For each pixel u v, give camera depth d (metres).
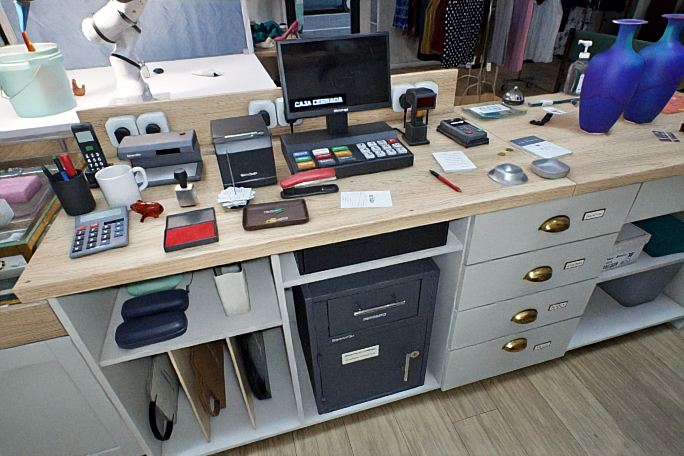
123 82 1.845
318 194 0.992
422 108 1.143
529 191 0.971
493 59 3.449
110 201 0.935
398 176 1.063
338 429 1.425
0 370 0.954
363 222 0.882
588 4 3.758
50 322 0.920
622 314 1.687
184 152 1.044
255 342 1.417
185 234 0.843
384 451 1.355
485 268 1.120
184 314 1.027
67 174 0.951
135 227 0.899
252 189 1.031
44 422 1.097
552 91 4.379
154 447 1.221
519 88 4.949
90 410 1.120
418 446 1.365
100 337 0.993
